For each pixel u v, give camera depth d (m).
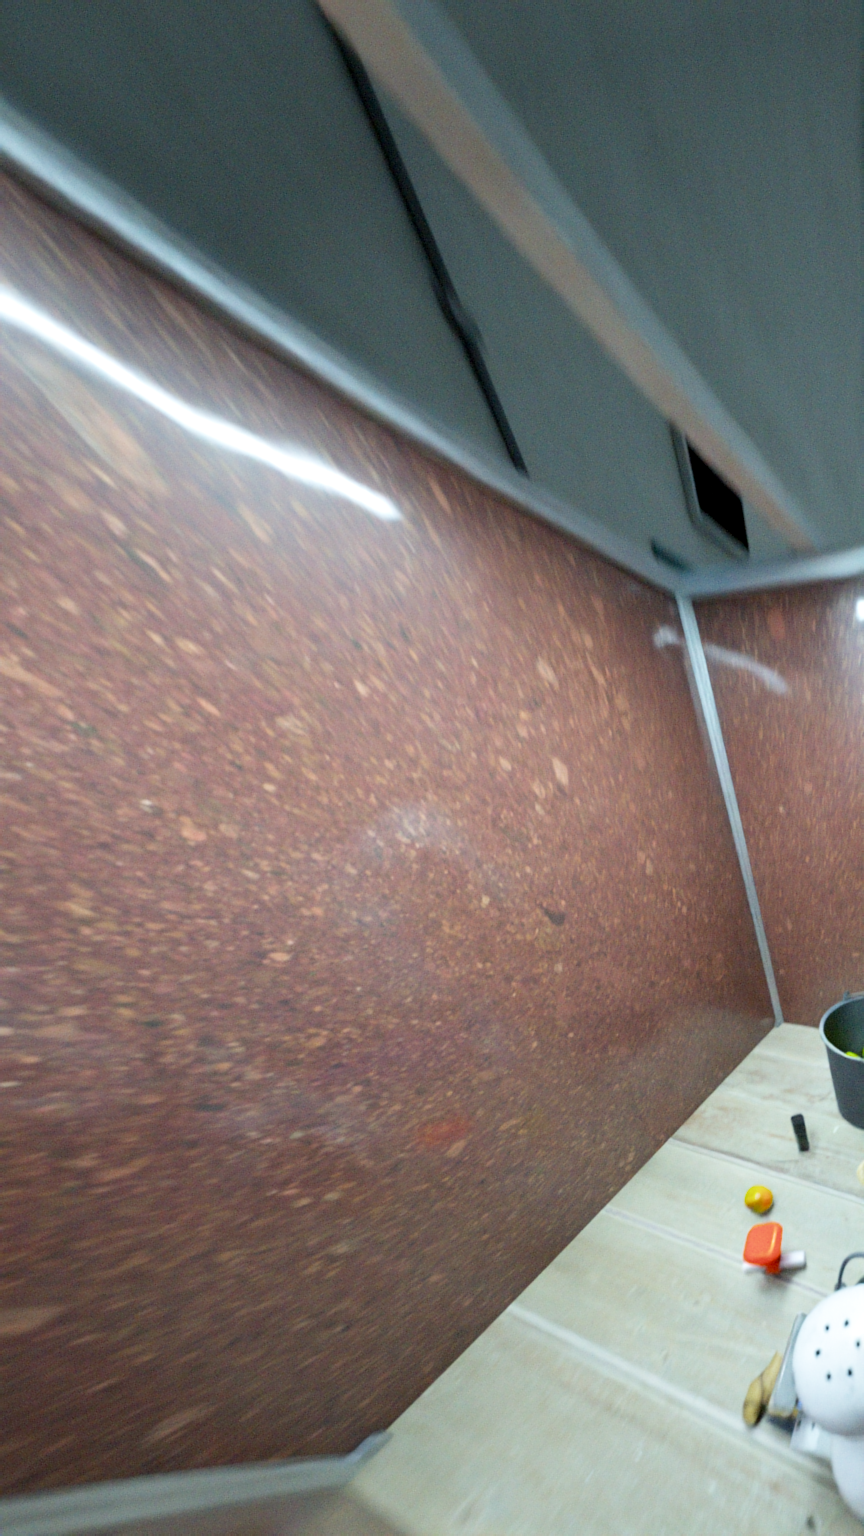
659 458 1.313
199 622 0.327
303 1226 0.418
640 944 0.713
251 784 0.348
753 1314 0.611
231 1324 0.399
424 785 0.428
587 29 1.105
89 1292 0.342
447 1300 0.550
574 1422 0.521
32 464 0.290
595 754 0.578
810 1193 0.780
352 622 0.380
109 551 0.305
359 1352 0.483
